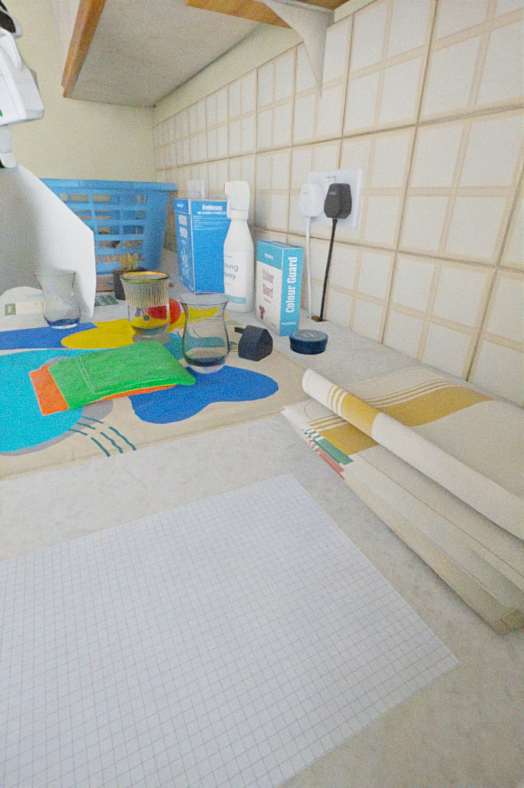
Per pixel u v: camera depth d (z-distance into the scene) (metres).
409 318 0.580
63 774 0.159
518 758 0.167
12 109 0.493
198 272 0.903
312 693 0.187
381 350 0.613
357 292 0.671
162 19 0.756
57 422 0.401
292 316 0.655
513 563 0.215
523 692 0.189
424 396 0.381
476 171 0.455
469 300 0.490
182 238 0.965
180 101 1.279
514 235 0.430
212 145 1.097
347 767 0.163
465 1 0.434
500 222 0.441
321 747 0.169
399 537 0.275
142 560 0.253
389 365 0.559
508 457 0.295
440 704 0.184
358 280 0.663
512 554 0.221
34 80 0.549
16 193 0.605
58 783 0.157
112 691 0.186
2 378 0.493
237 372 0.524
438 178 0.500
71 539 0.267
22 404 0.434
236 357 0.573
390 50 0.530
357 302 0.675
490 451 0.302
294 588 0.237
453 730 0.175
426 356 0.564
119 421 0.405
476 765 0.164
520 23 0.391
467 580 0.231
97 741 0.169
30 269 0.695
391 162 0.561
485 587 0.217
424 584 0.241
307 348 0.584
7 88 0.480
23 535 0.270
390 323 0.615
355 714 0.180
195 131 1.190
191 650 0.203
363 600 0.231
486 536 0.232
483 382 0.492
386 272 0.605
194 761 0.164
